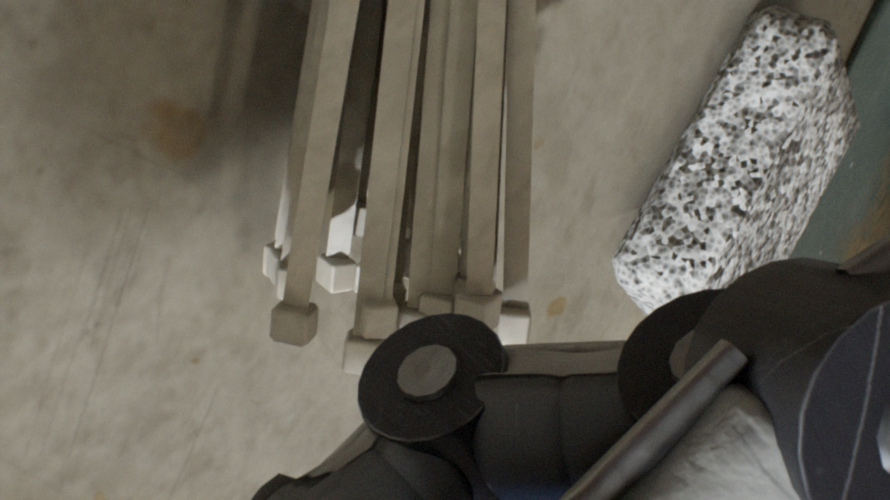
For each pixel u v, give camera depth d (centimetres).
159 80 15.4
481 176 15.5
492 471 9.0
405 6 14.8
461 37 15.2
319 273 18.7
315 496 8.9
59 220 15.0
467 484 9.3
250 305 18.4
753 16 28.4
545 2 21.7
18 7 13.5
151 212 16.1
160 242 16.5
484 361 9.2
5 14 13.4
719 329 6.8
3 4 13.3
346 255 18.5
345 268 18.4
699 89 28.0
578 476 8.7
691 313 8.8
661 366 8.5
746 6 28.3
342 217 18.3
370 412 9.3
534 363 9.2
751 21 28.3
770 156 27.0
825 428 5.8
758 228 28.0
